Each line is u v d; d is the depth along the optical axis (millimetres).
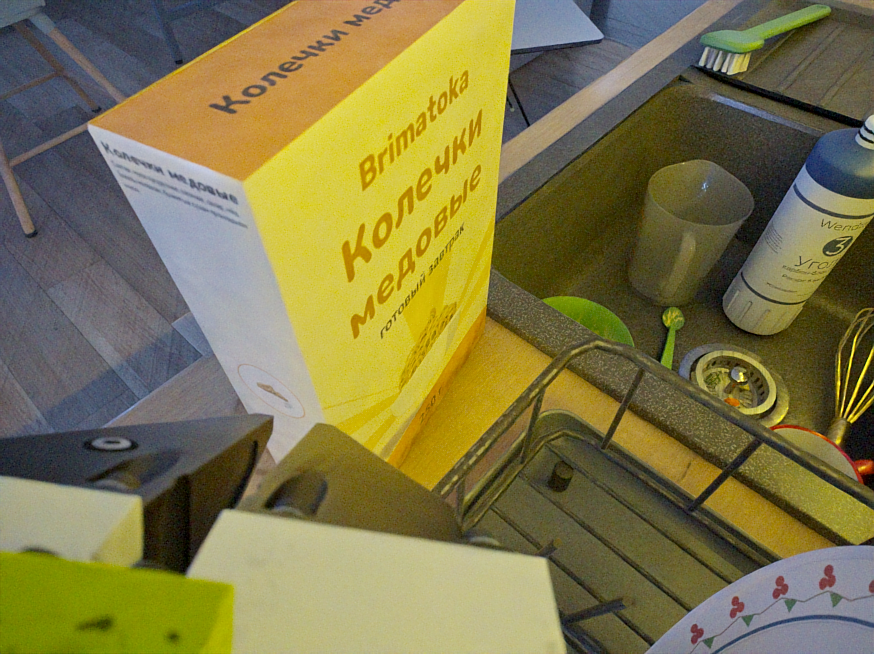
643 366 256
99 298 1663
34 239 1835
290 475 92
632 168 681
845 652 164
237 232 151
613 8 2902
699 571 307
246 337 204
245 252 157
